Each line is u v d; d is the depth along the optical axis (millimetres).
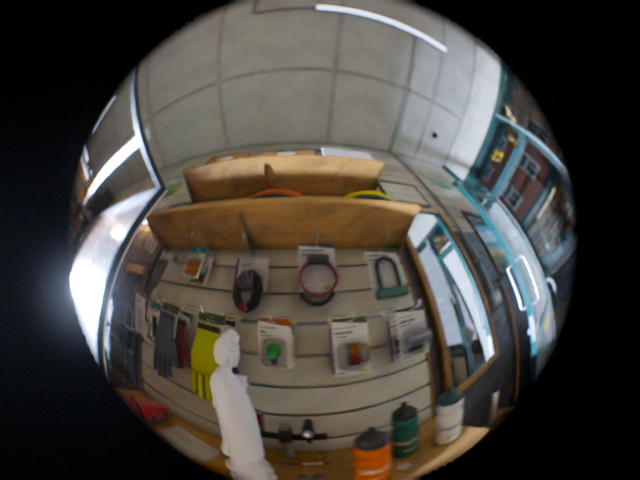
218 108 989
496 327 356
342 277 525
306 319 425
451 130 1224
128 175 1012
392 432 127
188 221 407
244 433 84
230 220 433
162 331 221
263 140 1429
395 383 294
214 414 165
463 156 1267
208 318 293
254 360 326
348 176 728
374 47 579
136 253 452
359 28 384
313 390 288
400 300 477
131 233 168
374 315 443
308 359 349
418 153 1600
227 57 516
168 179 1028
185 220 401
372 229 519
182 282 434
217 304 414
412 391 272
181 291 411
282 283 493
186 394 176
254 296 396
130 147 128
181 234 452
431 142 1439
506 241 468
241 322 402
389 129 1382
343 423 214
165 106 636
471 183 1256
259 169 653
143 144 144
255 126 1278
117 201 854
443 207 917
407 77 815
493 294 444
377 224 500
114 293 242
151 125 709
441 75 640
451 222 837
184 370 235
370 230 523
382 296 399
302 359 347
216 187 687
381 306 463
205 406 175
